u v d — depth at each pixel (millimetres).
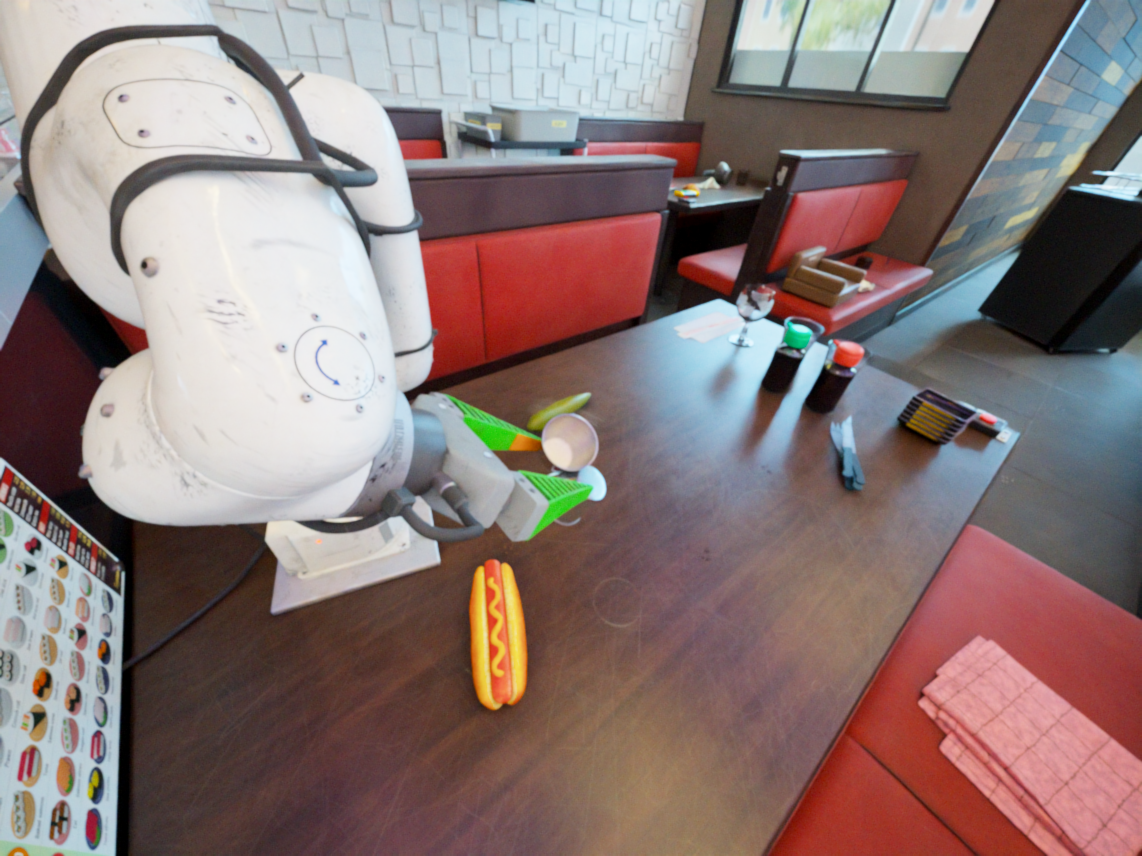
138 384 138
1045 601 874
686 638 486
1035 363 2781
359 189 310
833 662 477
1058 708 683
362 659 444
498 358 1321
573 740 403
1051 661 775
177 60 137
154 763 368
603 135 3072
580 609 504
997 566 934
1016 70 2213
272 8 1935
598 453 721
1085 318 2709
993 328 3204
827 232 2329
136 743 377
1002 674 719
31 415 463
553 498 273
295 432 130
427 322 412
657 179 1361
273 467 132
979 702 683
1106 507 1757
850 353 777
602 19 2871
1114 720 705
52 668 335
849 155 2087
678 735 412
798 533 618
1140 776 613
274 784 363
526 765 386
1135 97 4336
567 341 1542
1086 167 4726
